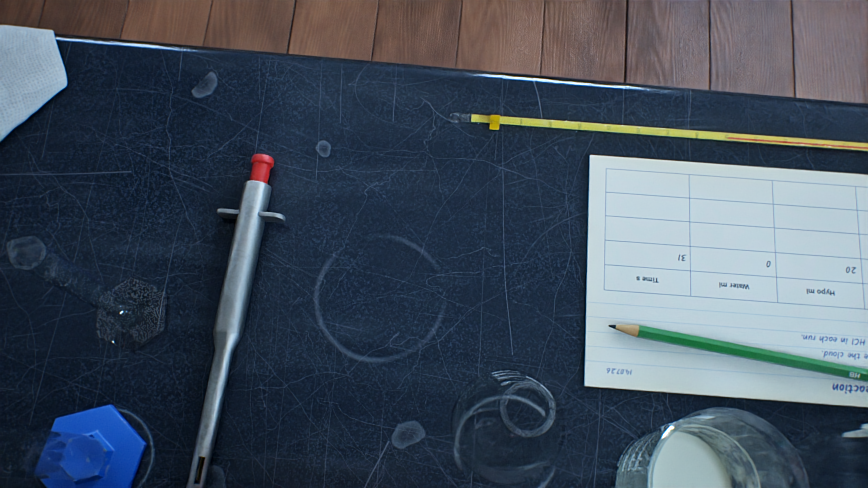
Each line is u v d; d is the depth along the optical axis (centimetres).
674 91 53.8
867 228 50.8
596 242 50.4
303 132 52.6
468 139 52.6
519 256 50.4
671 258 50.1
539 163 52.1
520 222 51.0
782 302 49.4
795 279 49.8
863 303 49.4
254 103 53.1
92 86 53.3
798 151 52.6
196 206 51.1
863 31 147.6
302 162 52.0
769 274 49.9
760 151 52.5
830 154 52.5
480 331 49.0
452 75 53.9
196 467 45.3
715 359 48.4
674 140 52.7
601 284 49.6
